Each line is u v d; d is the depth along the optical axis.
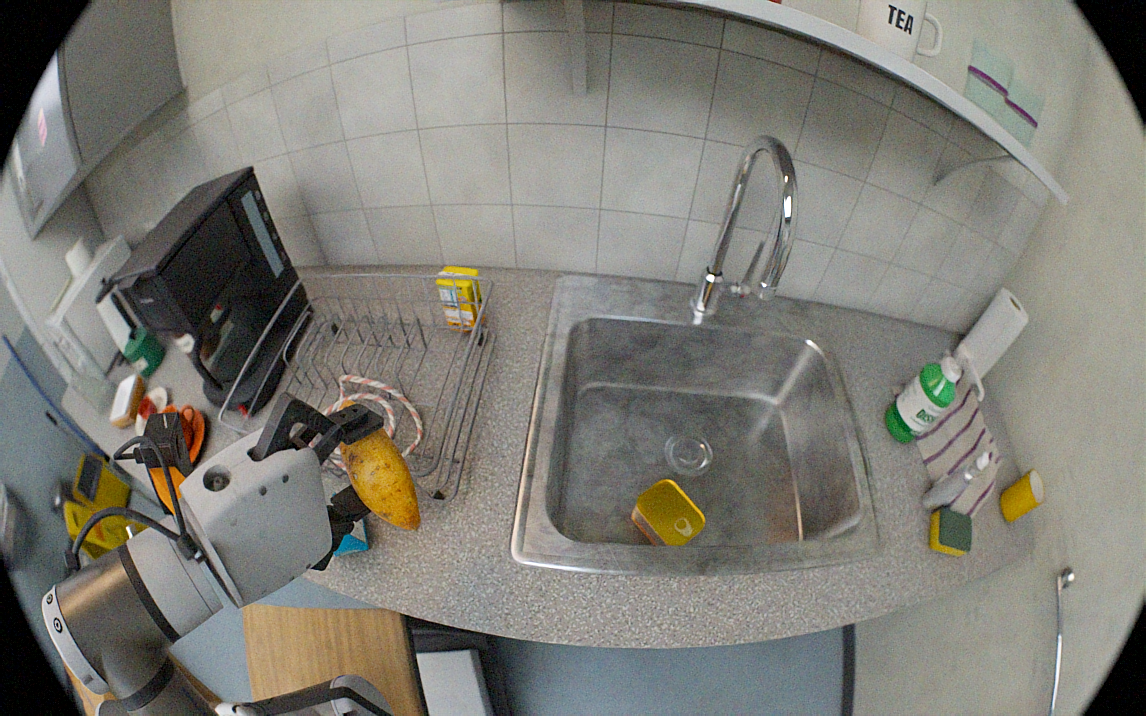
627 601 0.412
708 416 0.771
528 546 0.448
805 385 0.704
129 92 0.208
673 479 0.688
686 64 0.438
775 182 0.563
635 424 0.756
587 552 0.447
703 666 1.022
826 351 0.658
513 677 0.996
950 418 0.568
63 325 0.328
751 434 0.746
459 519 0.466
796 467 0.689
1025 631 0.282
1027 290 0.493
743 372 0.757
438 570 0.422
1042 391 0.443
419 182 0.619
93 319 0.457
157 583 0.089
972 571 0.371
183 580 0.105
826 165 0.517
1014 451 0.518
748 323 0.691
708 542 0.615
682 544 0.564
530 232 0.696
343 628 0.402
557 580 0.426
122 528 0.771
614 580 0.428
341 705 0.211
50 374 0.663
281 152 0.543
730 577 0.427
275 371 0.563
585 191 0.624
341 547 0.381
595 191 0.622
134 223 0.601
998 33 0.181
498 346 0.640
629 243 0.698
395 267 0.763
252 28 0.327
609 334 0.716
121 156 0.413
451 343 0.641
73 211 0.385
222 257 0.402
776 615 0.390
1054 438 0.385
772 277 0.402
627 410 0.775
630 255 0.718
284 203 0.637
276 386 0.569
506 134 0.550
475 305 0.624
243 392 0.510
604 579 0.428
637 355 0.748
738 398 0.799
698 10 0.373
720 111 0.487
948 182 0.459
